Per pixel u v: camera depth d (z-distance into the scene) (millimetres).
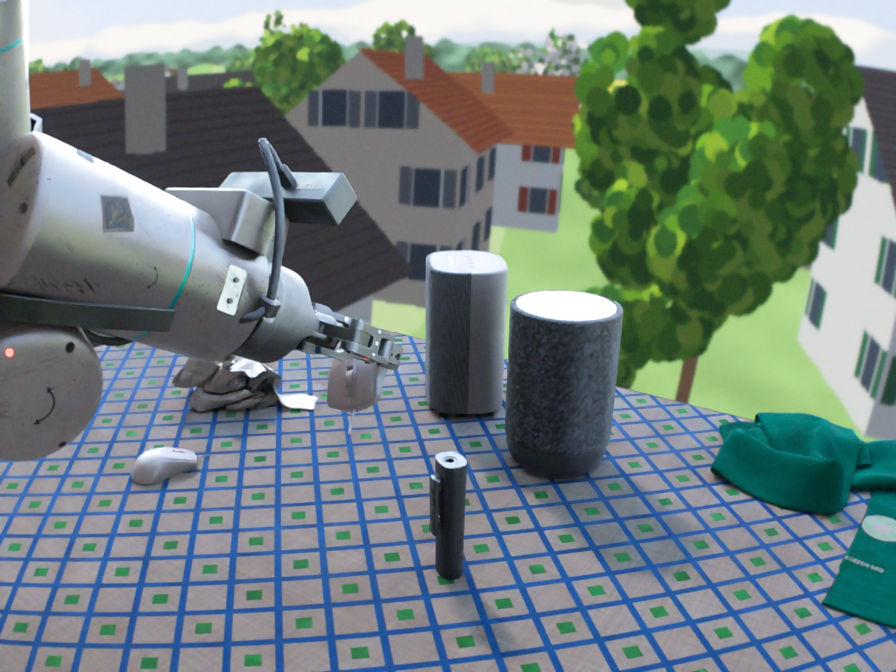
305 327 562
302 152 13929
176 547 847
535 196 12896
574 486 1010
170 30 13275
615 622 747
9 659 628
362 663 686
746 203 11070
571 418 971
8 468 987
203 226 469
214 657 678
